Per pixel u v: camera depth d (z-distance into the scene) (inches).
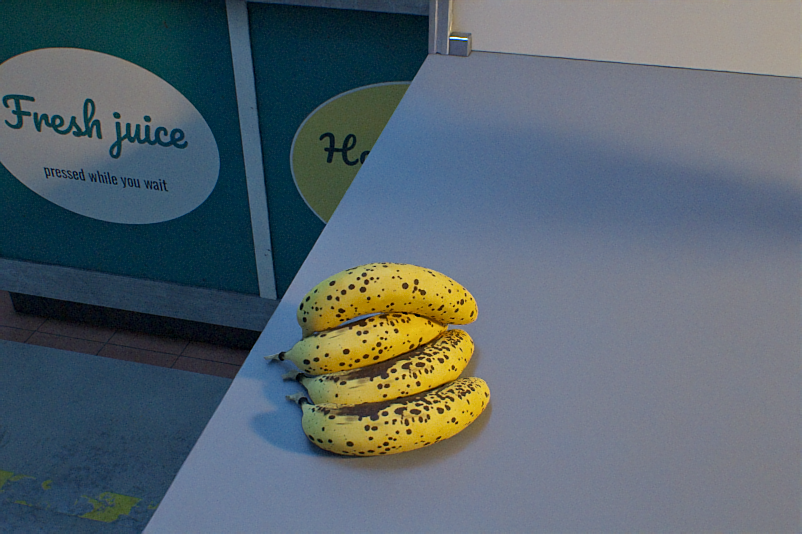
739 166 38.40
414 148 39.74
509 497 22.72
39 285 83.22
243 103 66.53
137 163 72.57
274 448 24.13
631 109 43.49
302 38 62.67
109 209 76.16
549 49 49.32
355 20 60.94
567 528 21.89
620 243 33.06
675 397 25.93
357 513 22.26
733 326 28.82
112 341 84.60
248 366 27.02
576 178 37.40
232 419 25.08
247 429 24.74
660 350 27.76
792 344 28.04
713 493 22.86
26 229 79.97
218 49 64.79
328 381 24.68
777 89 45.73
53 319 87.47
